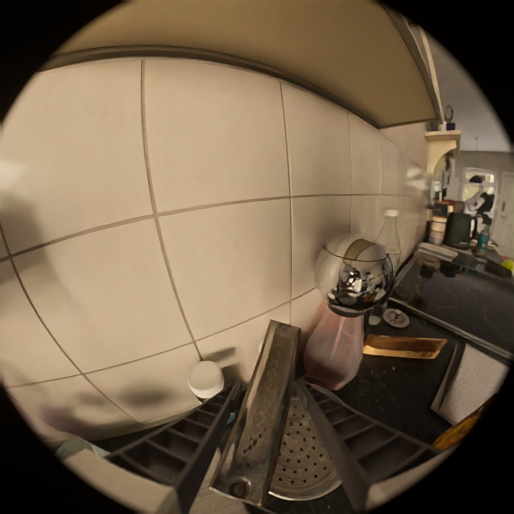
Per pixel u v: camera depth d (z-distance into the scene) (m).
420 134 0.518
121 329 0.139
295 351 0.112
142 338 0.152
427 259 0.600
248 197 0.173
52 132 0.067
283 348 0.109
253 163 0.164
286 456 0.121
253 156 0.162
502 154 1.232
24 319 0.080
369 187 0.295
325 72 0.135
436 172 0.819
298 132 0.180
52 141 0.069
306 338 0.316
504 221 1.600
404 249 0.591
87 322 0.118
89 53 0.054
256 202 0.179
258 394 0.079
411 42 0.054
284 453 0.124
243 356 0.237
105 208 0.110
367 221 0.321
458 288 0.360
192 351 0.189
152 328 0.156
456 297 0.328
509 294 0.226
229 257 0.181
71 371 0.112
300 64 0.126
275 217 0.196
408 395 0.175
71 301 0.107
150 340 0.158
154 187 0.127
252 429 0.061
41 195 0.076
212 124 0.133
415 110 0.168
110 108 0.086
